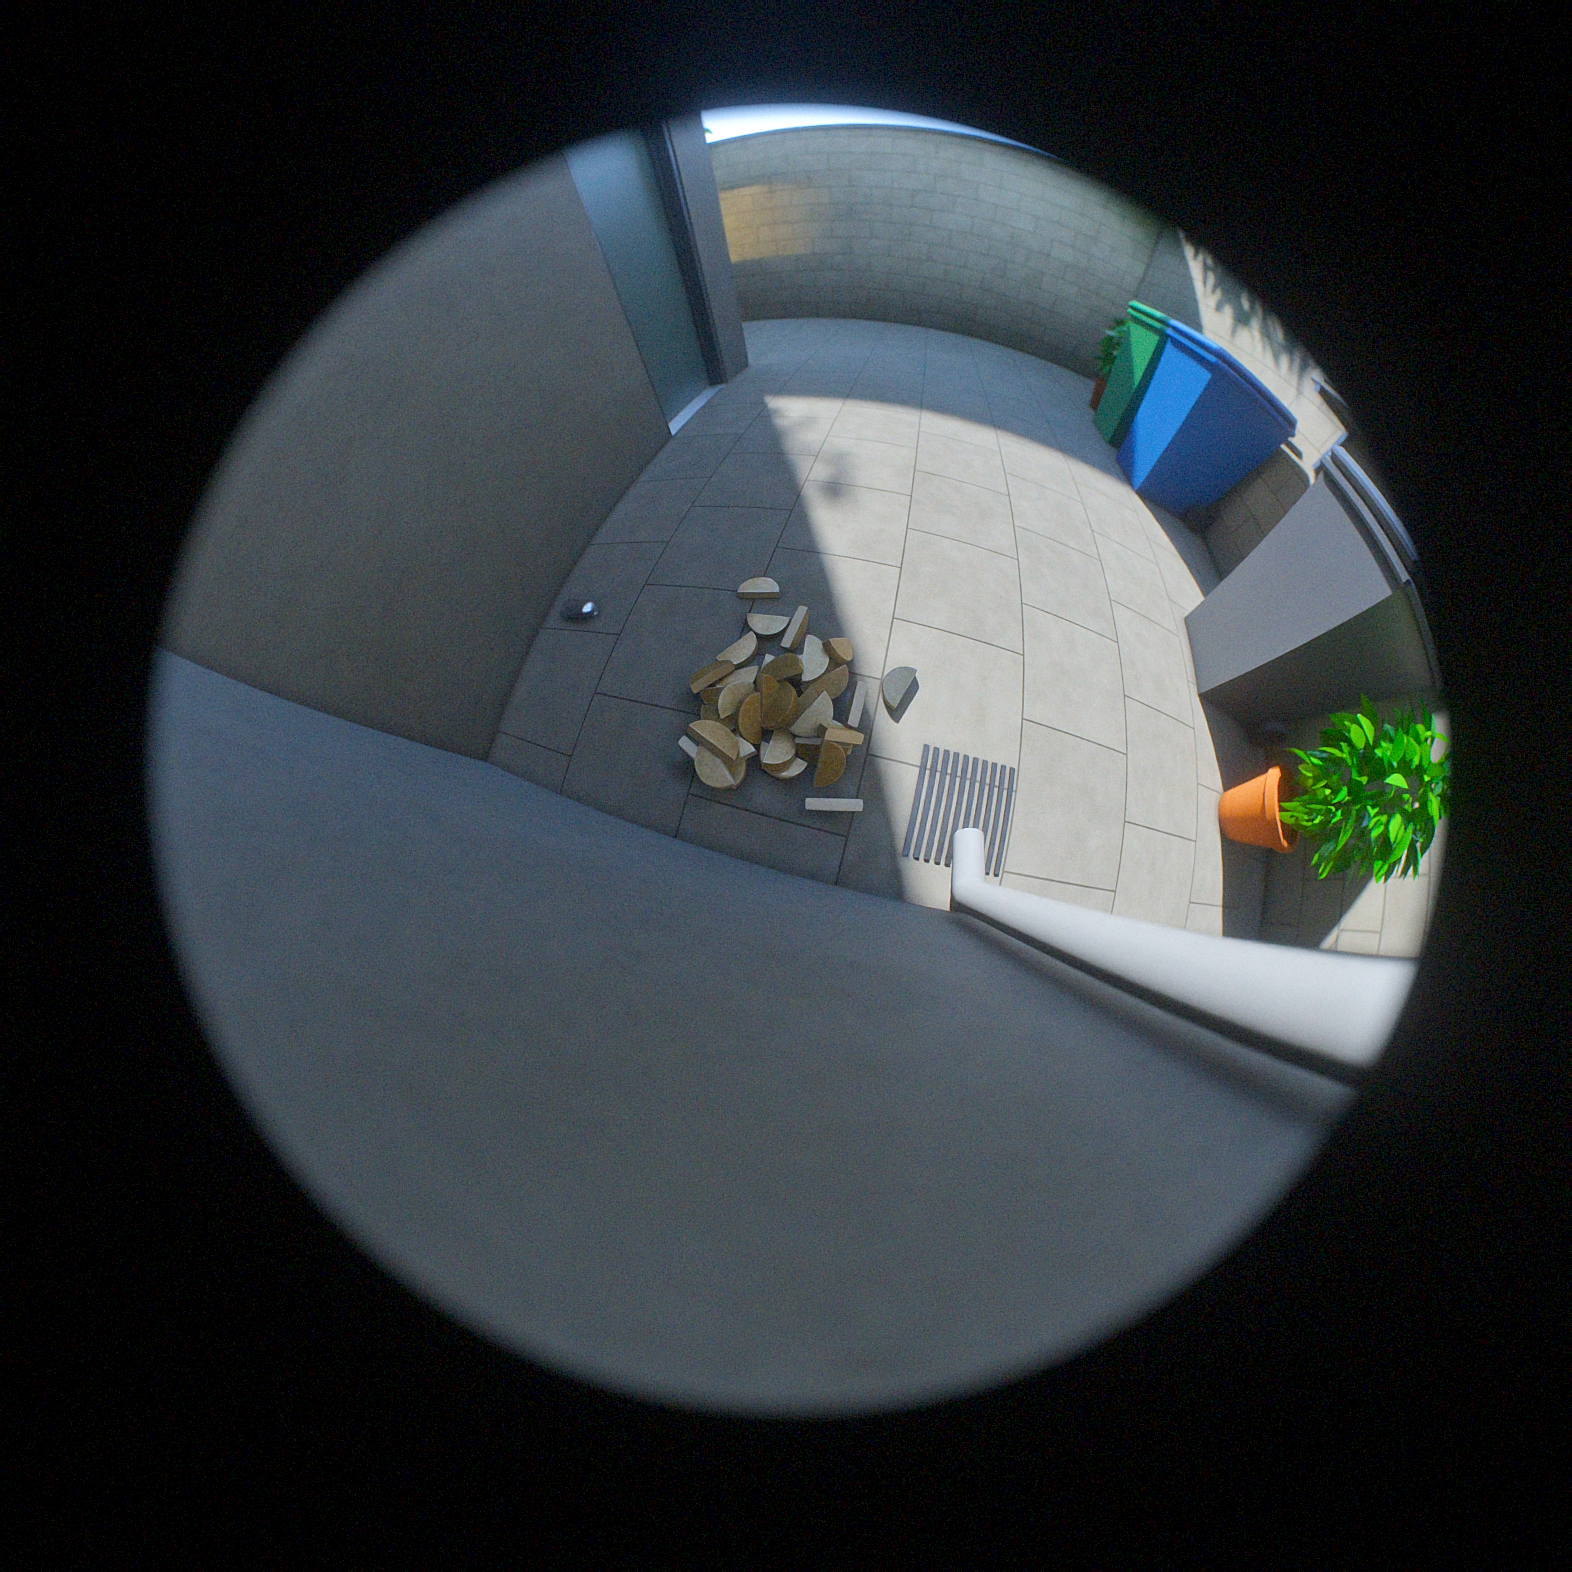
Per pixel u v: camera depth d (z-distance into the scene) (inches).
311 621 10.95
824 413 50.52
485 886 7.78
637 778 36.10
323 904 2.62
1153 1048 5.08
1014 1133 3.34
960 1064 5.80
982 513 41.31
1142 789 30.92
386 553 16.56
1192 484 30.98
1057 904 14.45
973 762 33.39
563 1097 2.82
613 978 6.54
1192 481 30.40
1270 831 18.30
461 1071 2.23
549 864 12.39
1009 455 45.12
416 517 18.07
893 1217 1.97
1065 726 33.55
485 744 37.91
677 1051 4.86
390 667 21.44
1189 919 26.17
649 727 37.28
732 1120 3.53
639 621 40.77
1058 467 44.26
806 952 12.29
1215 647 28.19
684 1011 6.28
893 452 45.79
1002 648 36.16
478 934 5.47
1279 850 17.29
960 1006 9.16
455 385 12.88
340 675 15.63
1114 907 28.46
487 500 25.65
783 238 40.09
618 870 15.74
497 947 5.45
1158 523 40.41
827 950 13.06
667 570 42.40
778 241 41.56
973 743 34.08
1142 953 7.46
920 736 34.69
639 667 39.16
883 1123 3.88
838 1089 4.75
